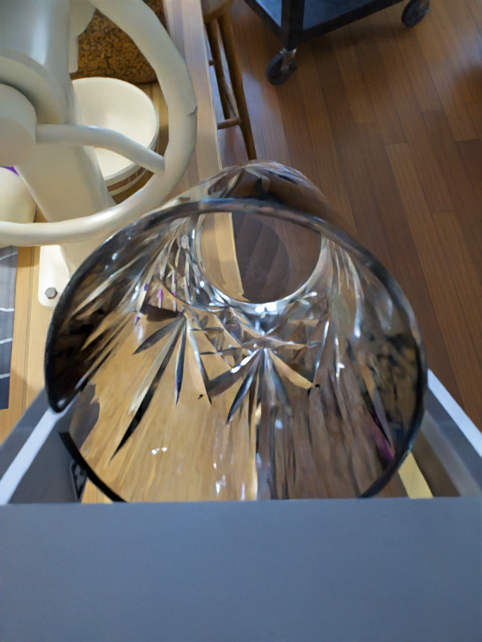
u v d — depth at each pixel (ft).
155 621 0.169
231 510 0.209
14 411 1.887
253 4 6.416
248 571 0.185
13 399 1.906
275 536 0.198
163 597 0.176
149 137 2.249
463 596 0.176
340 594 0.177
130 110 2.285
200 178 2.307
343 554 0.191
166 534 0.199
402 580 0.181
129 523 0.204
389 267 5.512
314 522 0.204
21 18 1.169
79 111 1.518
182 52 2.644
